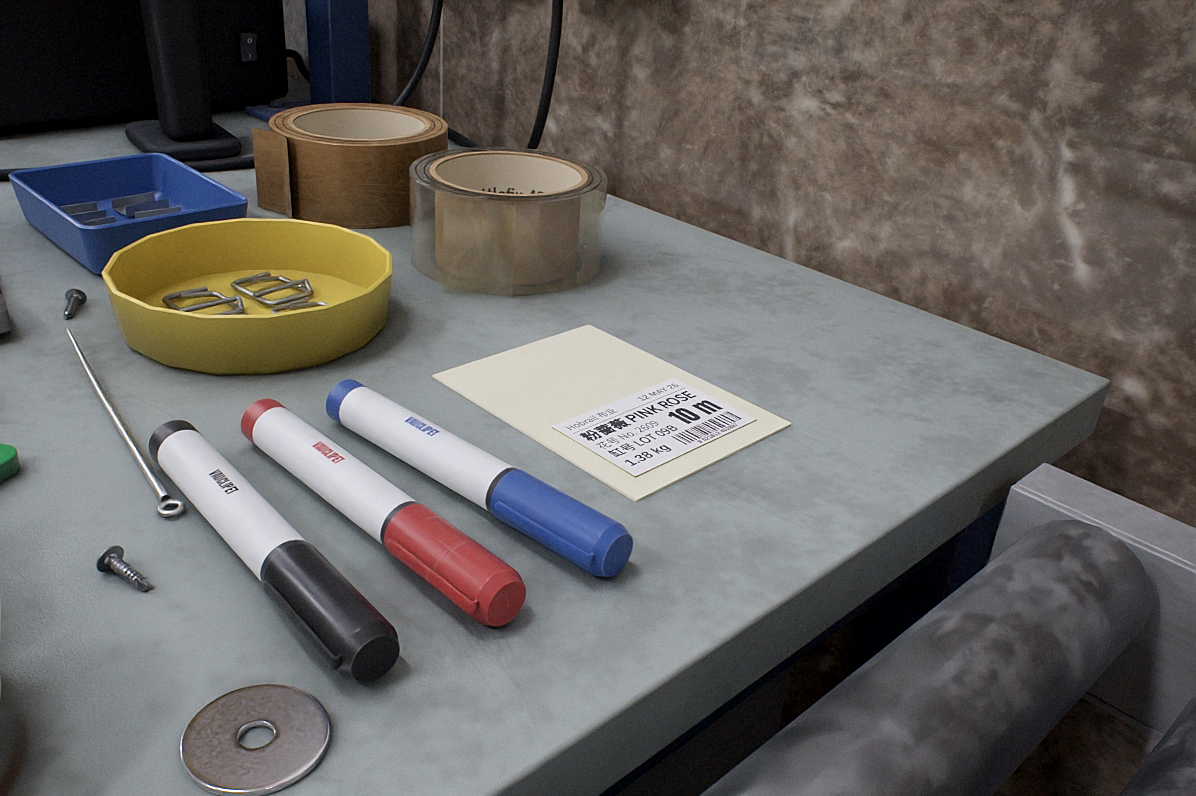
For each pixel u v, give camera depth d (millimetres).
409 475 364
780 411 425
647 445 390
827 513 360
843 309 529
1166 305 473
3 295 474
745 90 610
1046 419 435
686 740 365
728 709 379
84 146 695
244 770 242
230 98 793
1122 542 359
